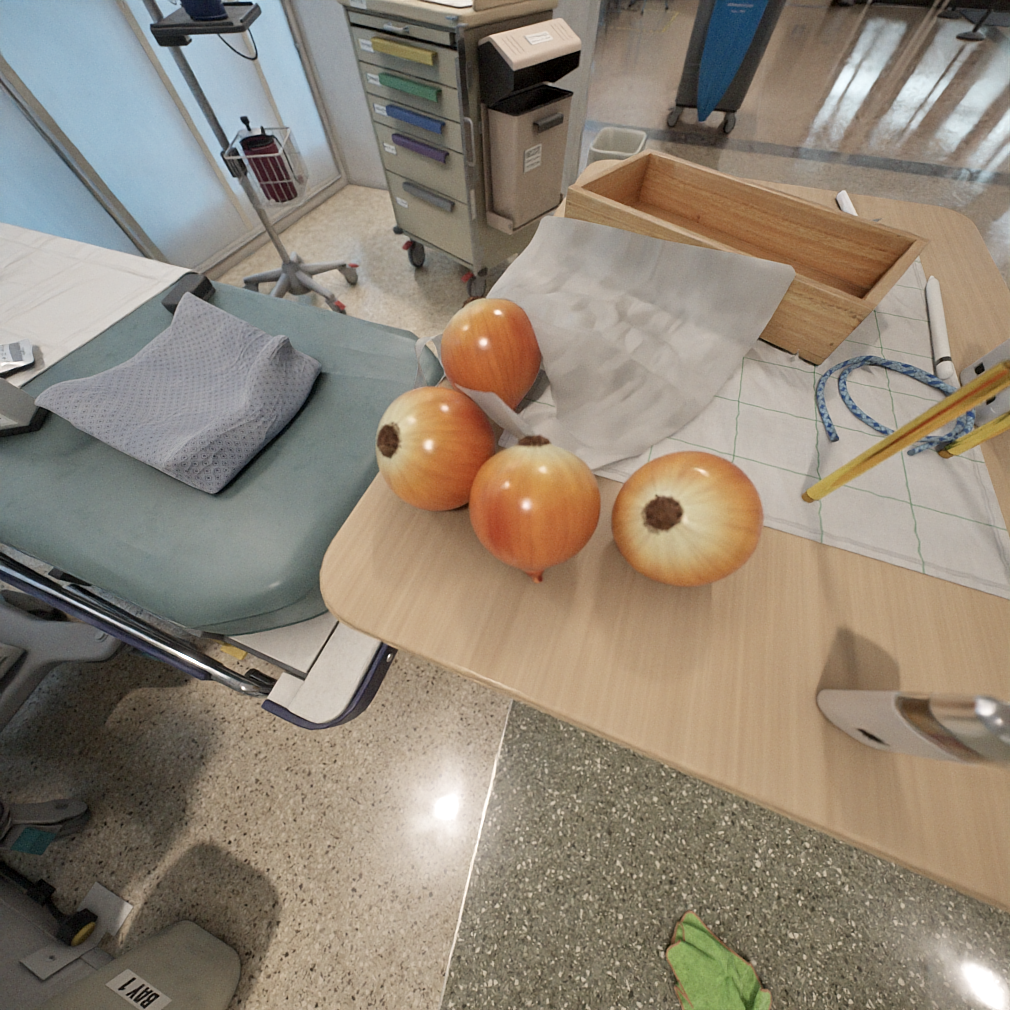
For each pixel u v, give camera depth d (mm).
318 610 502
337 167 2365
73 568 449
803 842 811
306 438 536
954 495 235
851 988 706
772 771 164
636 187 400
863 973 715
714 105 2590
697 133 2952
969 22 5027
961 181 2504
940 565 212
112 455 521
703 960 707
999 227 2186
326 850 805
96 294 711
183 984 628
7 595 961
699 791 856
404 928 746
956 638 192
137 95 1447
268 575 432
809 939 738
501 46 1037
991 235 2139
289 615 475
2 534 473
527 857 799
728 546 150
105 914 753
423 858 798
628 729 172
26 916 733
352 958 725
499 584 207
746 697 179
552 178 1420
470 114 1189
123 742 904
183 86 1563
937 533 222
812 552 216
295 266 1659
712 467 156
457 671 187
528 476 153
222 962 694
